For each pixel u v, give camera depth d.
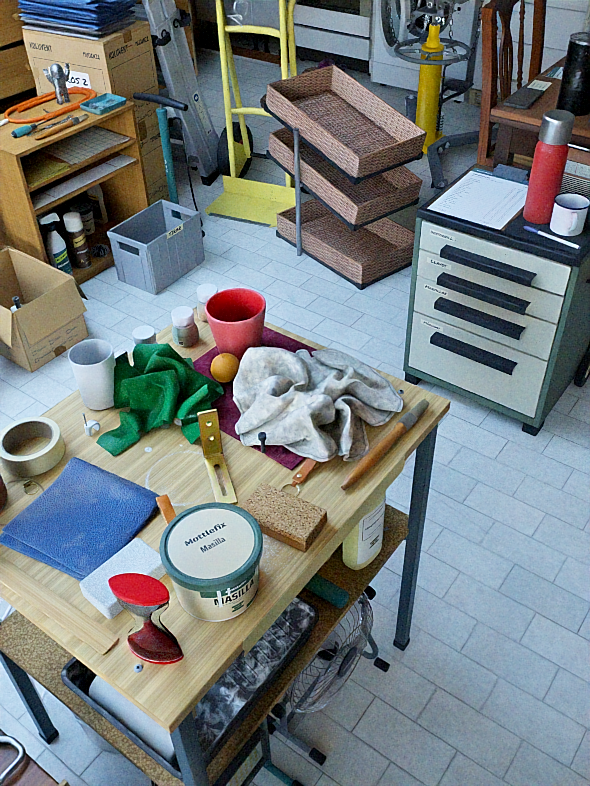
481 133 2.674
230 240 3.160
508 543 1.966
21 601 0.993
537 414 2.192
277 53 4.962
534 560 1.925
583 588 1.860
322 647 1.427
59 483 1.133
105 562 1.004
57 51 2.874
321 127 2.639
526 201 1.965
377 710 1.640
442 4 3.189
